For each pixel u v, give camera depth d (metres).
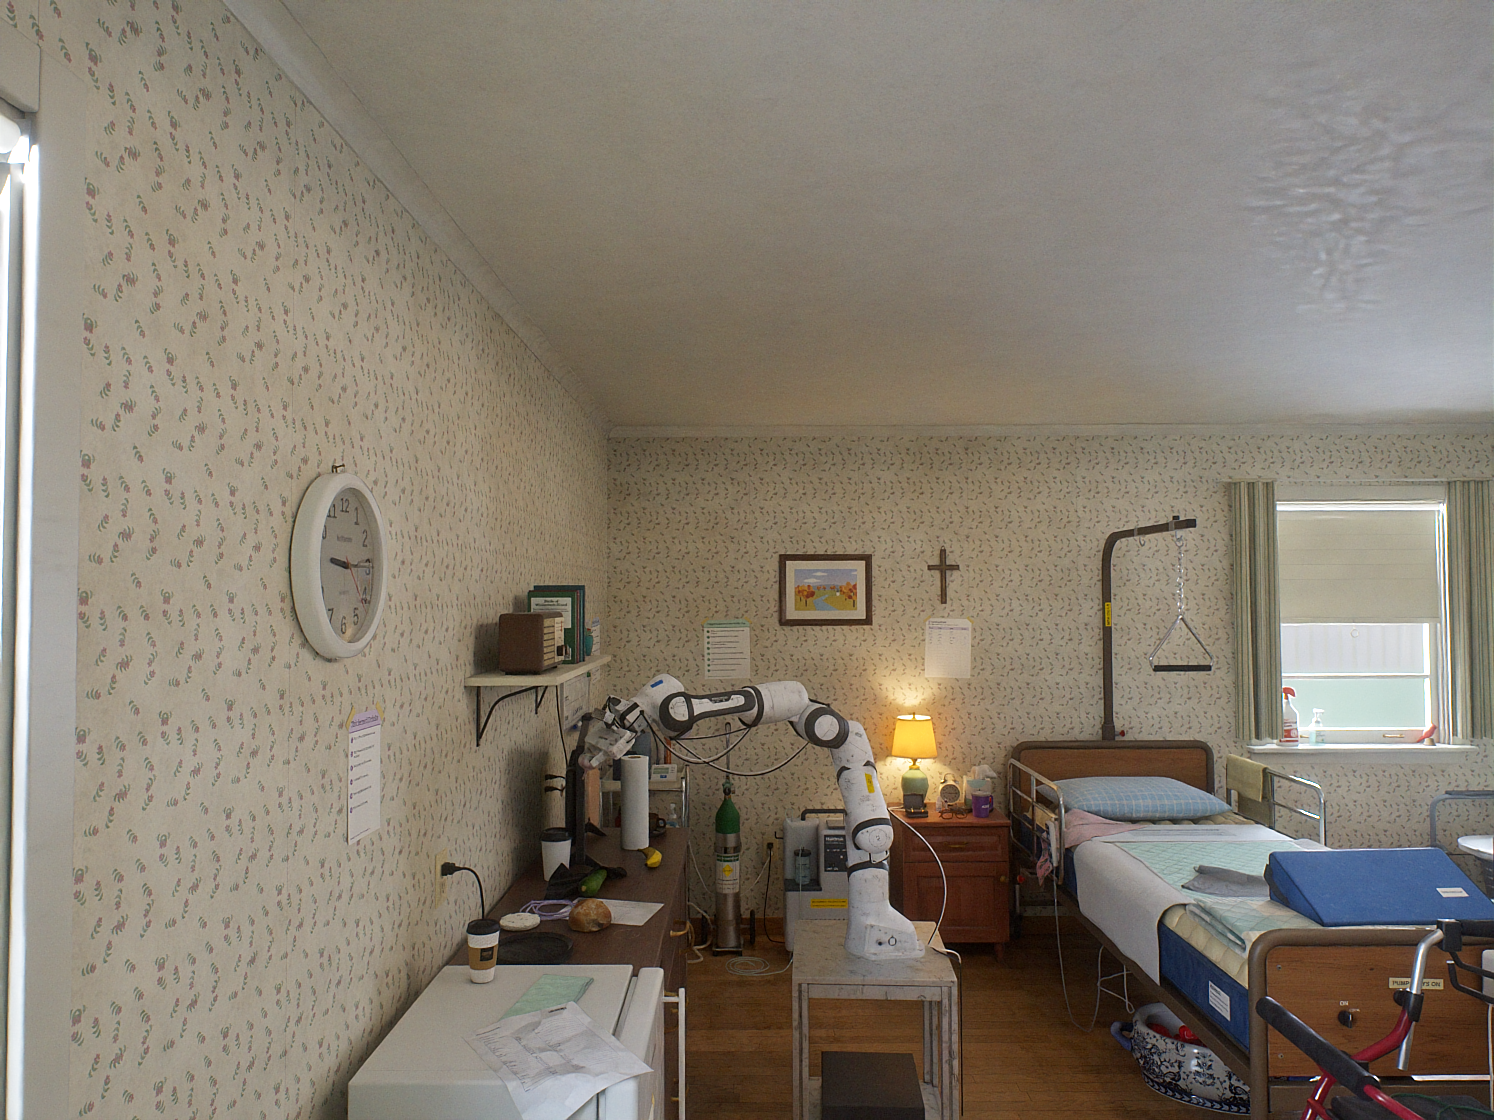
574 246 2.240
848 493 4.622
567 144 1.735
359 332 1.685
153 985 1.096
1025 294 2.611
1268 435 4.634
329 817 1.557
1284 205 2.021
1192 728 4.589
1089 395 3.934
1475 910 2.533
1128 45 1.430
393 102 1.586
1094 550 4.615
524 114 1.627
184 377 1.162
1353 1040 2.330
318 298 1.525
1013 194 1.960
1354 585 4.615
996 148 1.758
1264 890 3.025
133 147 1.067
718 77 1.514
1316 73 1.509
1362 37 1.412
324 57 1.445
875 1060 2.792
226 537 1.253
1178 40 1.418
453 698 2.211
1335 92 1.567
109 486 1.024
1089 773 4.461
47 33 0.936
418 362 1.986
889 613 4.605
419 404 1.991
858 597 4.600
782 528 4.617
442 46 1.425
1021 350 3.207
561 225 2.113
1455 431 4.627
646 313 2.771
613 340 3.060
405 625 1.904
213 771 1.221
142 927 1.077
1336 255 2.321
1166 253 2.302
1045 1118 2.943
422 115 1.629
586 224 2.108
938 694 4.593
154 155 1.105
